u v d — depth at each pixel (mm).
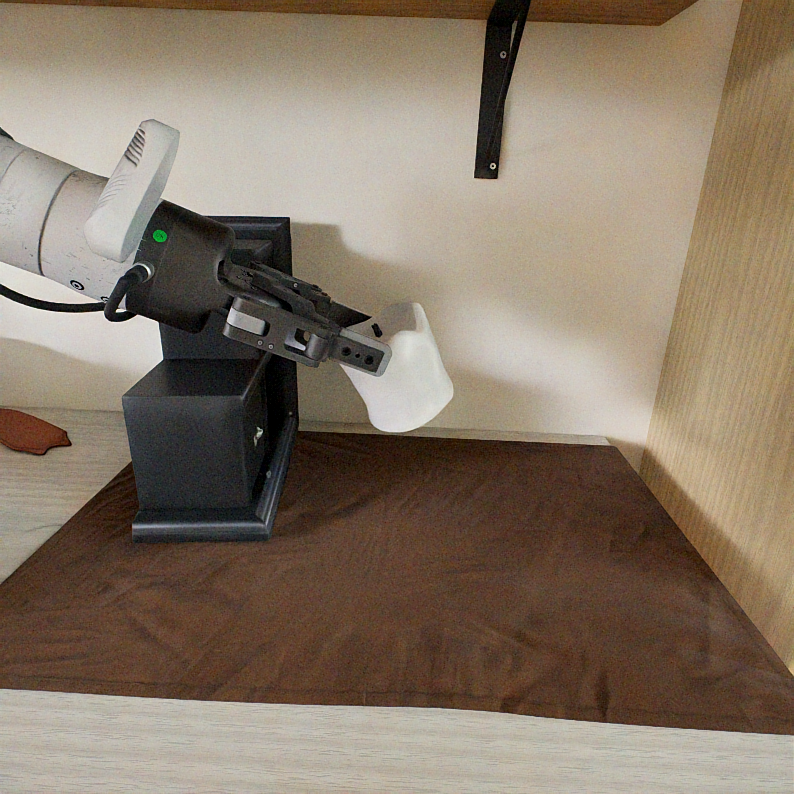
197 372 468
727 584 491
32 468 543
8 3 537
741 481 479
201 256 336
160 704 306
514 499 522
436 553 440
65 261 322
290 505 497
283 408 629
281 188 588
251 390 451
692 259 581
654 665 344
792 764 288
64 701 306
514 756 286
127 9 536
